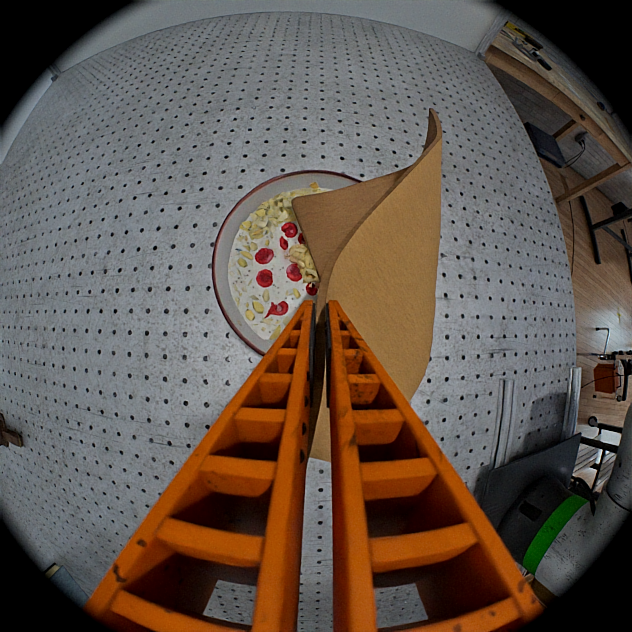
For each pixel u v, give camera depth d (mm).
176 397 249
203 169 270
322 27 317
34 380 227
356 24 327
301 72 296
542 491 223
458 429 271
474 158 307
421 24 320
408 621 239
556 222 316
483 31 275
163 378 251
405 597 245
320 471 260
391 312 157
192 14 277
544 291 299
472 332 281
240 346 259
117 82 272
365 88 302
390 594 244
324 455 161
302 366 59
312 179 237
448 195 294
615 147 582
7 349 223
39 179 246
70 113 259
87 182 255
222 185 270
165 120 272
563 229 1412
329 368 73
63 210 249
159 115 272
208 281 261
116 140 264
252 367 258
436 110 310
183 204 265
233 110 281
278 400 56
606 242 1506
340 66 304
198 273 261
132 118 268
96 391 239
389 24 339
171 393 249
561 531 147
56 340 237
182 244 262
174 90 278
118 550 217
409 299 163
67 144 255
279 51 299
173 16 265
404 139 297
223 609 221
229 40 296
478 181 303
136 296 253
